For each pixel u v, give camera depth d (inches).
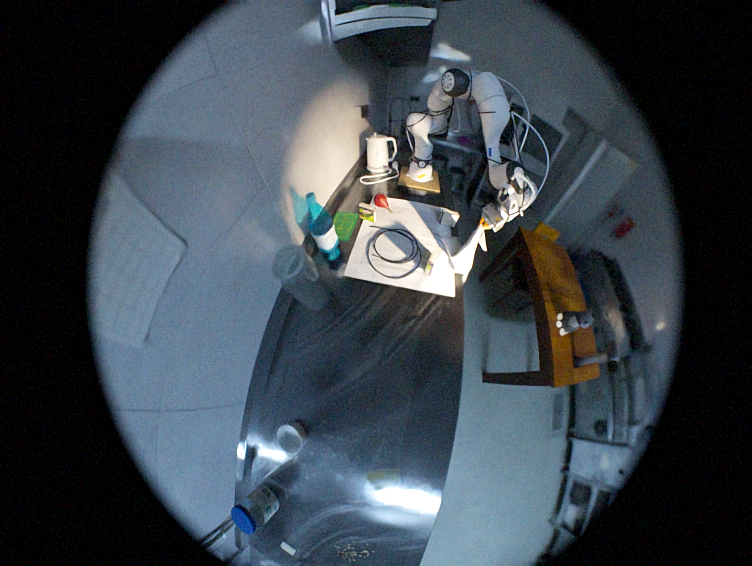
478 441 33.98
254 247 13.60
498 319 53.85
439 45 29.52
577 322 17.03
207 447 5.22
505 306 56.31
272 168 12.98
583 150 34.62
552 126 27.57
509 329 51.70
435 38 26.95
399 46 16.86
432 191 32.95
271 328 16.80
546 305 24.57
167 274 4.49
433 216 28.58
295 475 9.94
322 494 9.16
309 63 9.58
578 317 16.89
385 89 41.47
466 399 41.42
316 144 19.17
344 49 12.96
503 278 62.64
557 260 30.96
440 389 15.74
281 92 9.00
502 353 47.62
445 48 30.09
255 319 14.89
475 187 81.72
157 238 3.40
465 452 32.72
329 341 18.27
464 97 13.06
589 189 43.93
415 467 11.43
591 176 38.27
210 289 8.66
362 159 37.77
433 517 7.70
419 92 53.28
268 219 14.84
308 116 14.84
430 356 17.58
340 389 15.72
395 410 14.78
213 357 8.72
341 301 20.71
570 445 22.37
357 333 18.84
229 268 10.65
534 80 24.69
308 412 14.12
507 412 37.25
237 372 11.60
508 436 32.86
